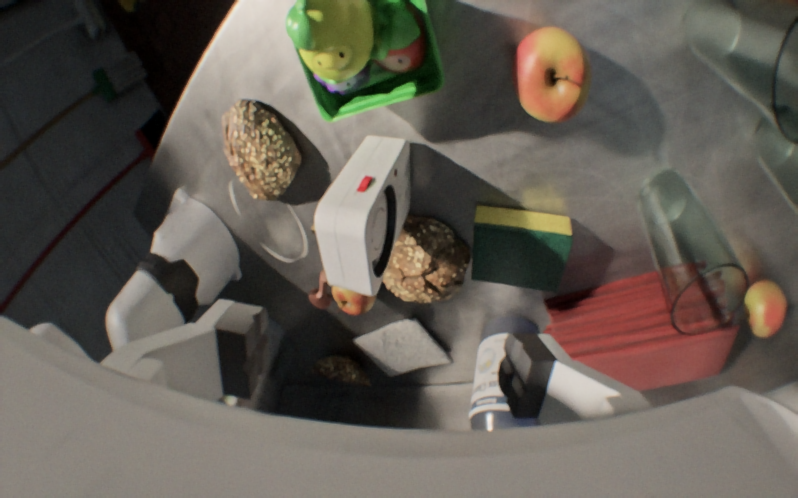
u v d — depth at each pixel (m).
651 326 0.266
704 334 0.228
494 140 0.274
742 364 0.255
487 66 0.237
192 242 0.434
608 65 0.202
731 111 0.172
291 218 0.417
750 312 0.230
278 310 0.589
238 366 0.070
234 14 0.262
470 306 0.415
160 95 1.336
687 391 0.295
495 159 0.284
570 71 0.174
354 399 0.665
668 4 0.156
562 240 0.273
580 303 0.338
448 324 0.452
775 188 0.180
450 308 0.429
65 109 0.845
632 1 0.167
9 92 0.626
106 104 1.074
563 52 0.171
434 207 0.338
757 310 0.219
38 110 0.763
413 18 0.189
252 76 0.302
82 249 0.929
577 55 0.169
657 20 0.166
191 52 1.271
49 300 0.767
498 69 0.236
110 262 1.035
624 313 0.291
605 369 0.306
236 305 0.079
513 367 0.088
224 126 0.323
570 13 0.191
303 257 0.460
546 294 0.362
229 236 0.484
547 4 0.194
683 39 0.164
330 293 0.494
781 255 0.208
